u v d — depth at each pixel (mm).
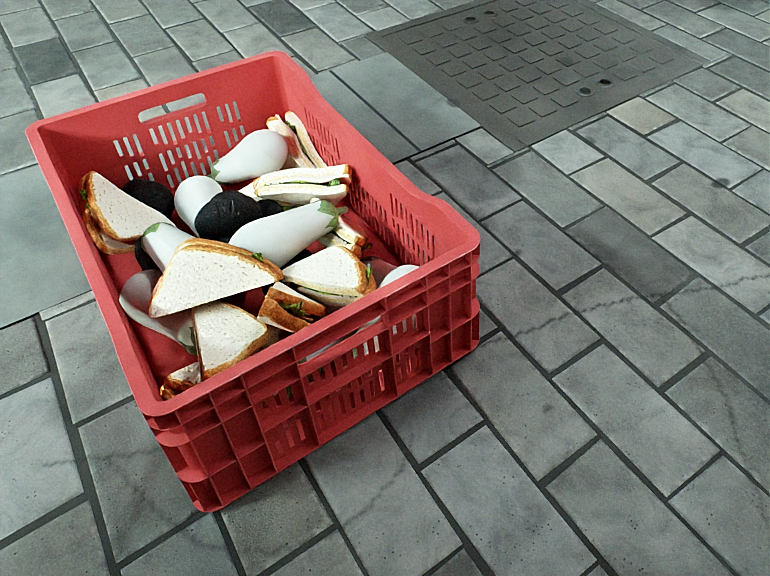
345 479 803
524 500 787
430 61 1577
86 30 1667
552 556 741
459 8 1794
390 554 739
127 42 1624
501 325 984
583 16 1775
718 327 985
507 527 764
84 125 1028
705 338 970
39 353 934
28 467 813
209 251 834
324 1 1815
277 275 862
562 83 1507
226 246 864
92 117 1029
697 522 771
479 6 1815
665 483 805
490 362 931
